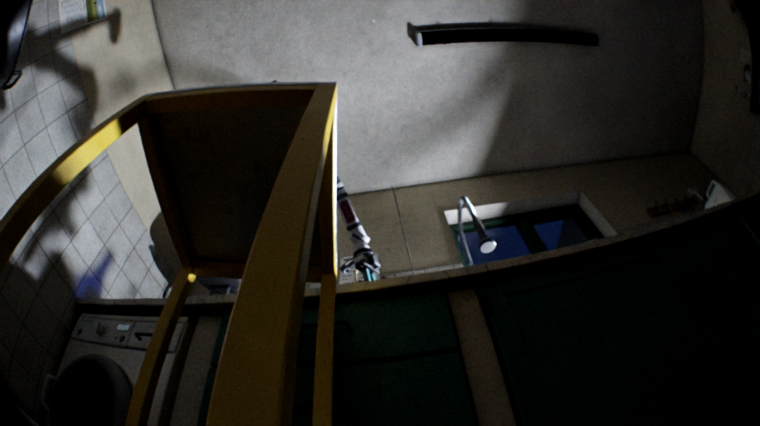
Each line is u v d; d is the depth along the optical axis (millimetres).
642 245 763
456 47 1746
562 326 642
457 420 519
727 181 1657
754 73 831
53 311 695
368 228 1988
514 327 665
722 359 378
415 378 609
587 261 770
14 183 559
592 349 573
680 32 1501
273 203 225
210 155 564
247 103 484
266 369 125
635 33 1596
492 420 521
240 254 713
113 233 1151
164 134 526
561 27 1641
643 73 1781
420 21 1648
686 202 1641
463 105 1970
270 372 125
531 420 483
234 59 1694
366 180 2259
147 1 1319
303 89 481
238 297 156
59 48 712
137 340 726
